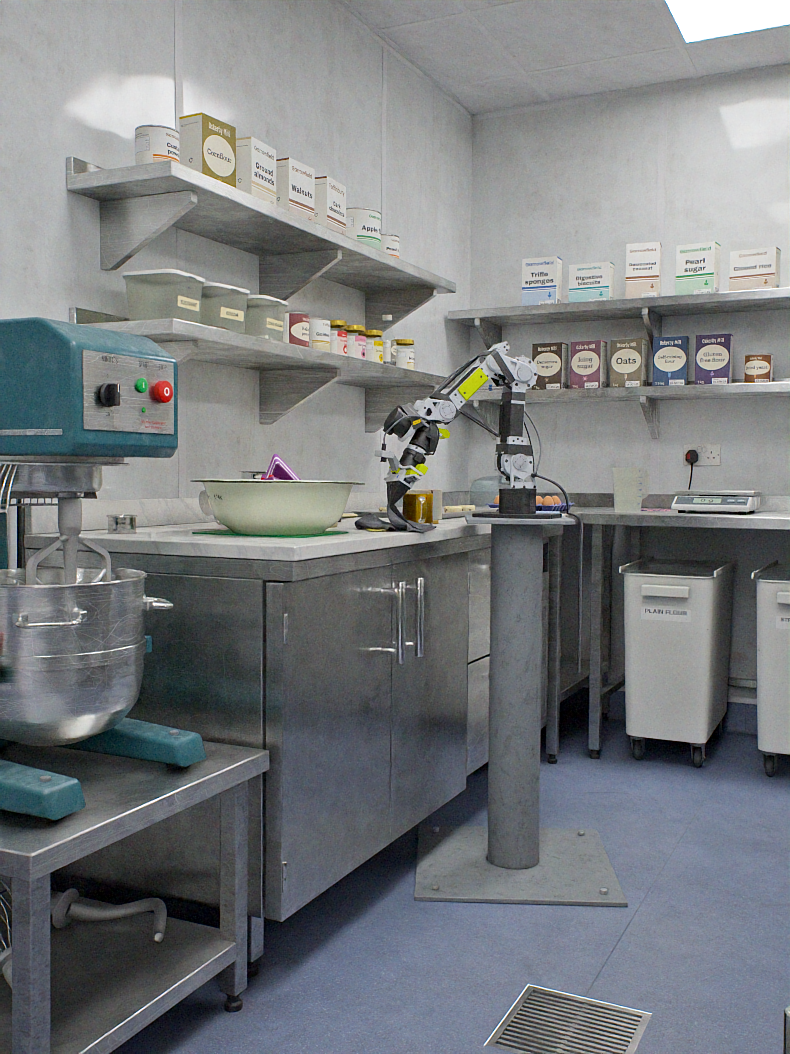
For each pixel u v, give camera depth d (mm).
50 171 2378
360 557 2281
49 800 1603
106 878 2270
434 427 2622
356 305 3705
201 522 2876
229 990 2030
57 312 2407
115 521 2356
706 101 4194
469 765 2974
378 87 3808
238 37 3018
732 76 4146
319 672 2184
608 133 4367
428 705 2700
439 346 4374
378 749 2445
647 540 4372
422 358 4224
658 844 2962
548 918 2467
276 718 2065
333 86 3515
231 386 3032
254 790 2093
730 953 2302
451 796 2859
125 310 2614
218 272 2960
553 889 2605
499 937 2364
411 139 4070
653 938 2369
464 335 4617
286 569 2037
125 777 1861
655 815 3211
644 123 4302
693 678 3642
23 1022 1552
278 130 3219
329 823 2243
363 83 3704
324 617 2196
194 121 2590
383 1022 2001
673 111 4250
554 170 4473
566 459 4506
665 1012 2049
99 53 2511
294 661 2092
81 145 2464
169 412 1832
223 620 2107
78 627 1708
